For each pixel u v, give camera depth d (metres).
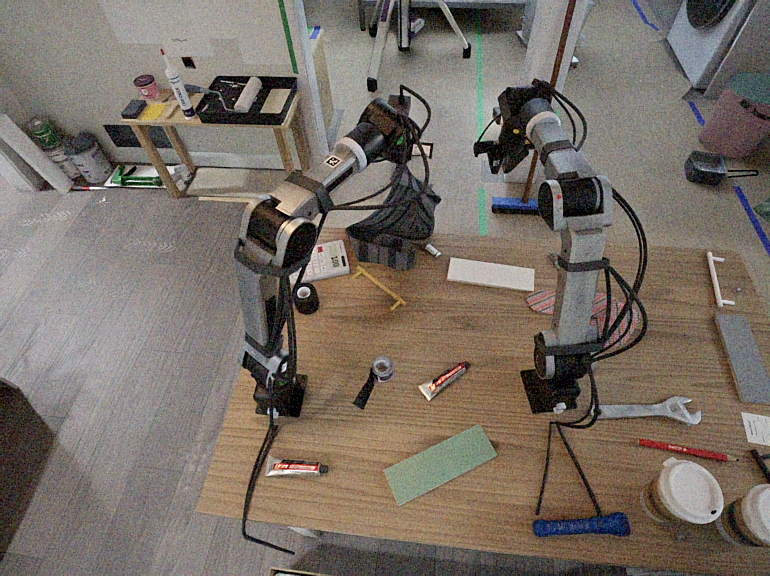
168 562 1.360
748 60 2.500
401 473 0.778
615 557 0.696
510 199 2.151
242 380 0.906
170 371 1.751
